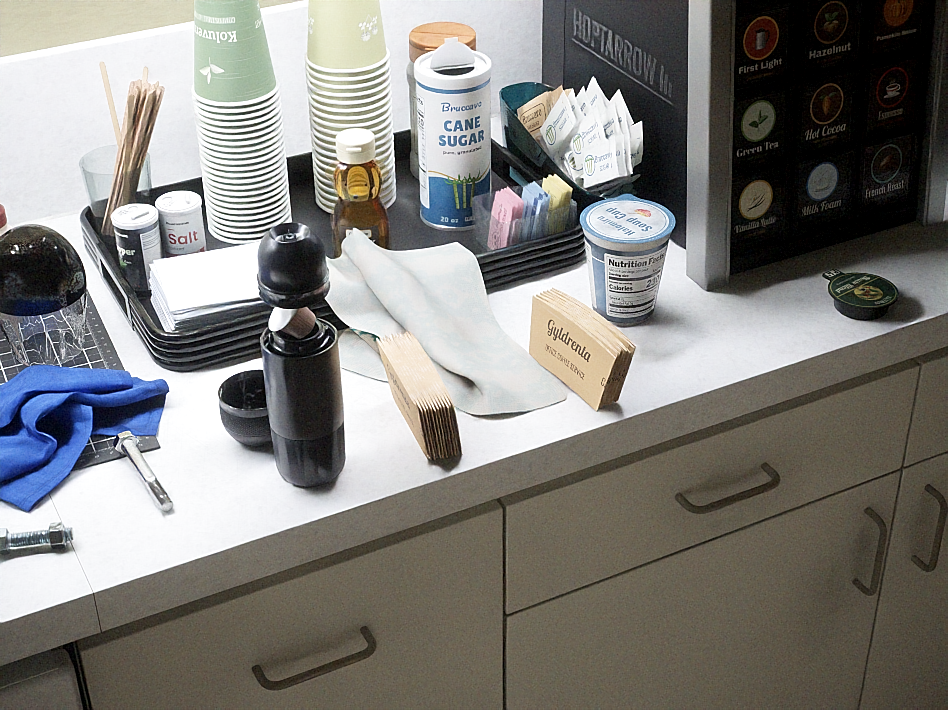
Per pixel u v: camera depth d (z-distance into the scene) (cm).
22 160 162.0
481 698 147.1
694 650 159.5
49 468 128.3
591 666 152.7
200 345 140.0
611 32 160.0
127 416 134.7
